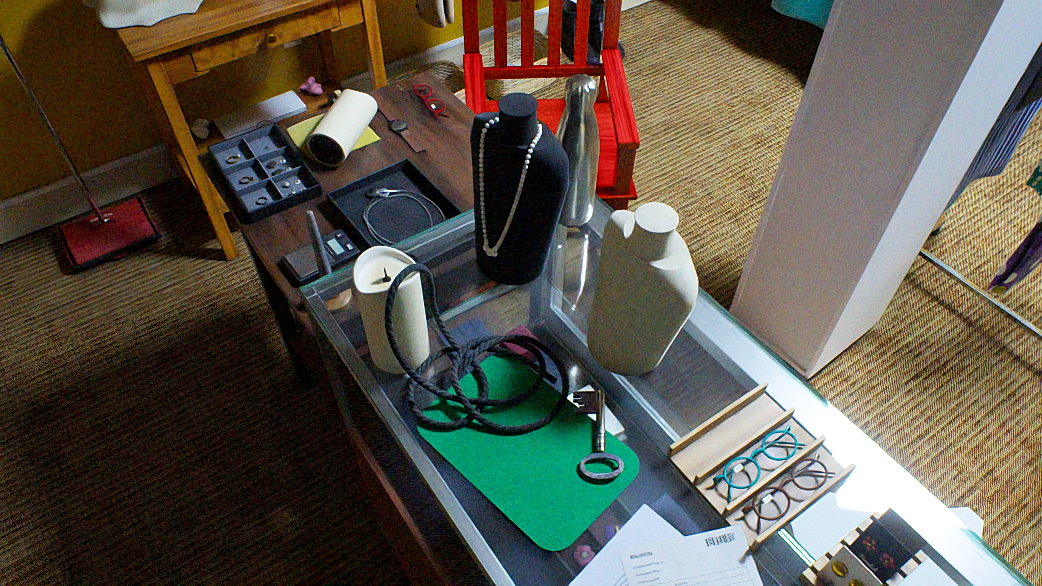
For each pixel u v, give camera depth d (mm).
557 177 976
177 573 1793
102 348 2227
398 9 2834
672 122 2957
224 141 1551
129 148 2570
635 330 957
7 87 2229
